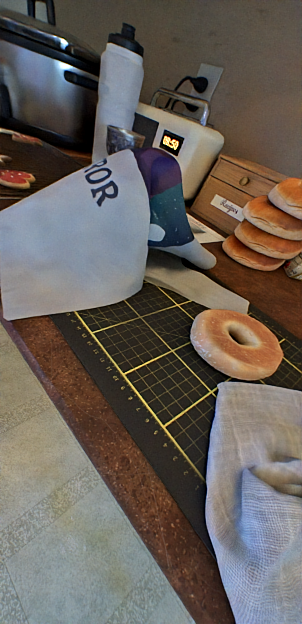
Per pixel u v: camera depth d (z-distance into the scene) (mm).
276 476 121
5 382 878
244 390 165
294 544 95
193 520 106
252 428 140
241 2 392
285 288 321
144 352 169
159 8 484
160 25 498
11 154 376
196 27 453
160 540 100
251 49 410
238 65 434
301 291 328
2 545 588
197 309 225
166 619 572
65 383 139
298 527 95
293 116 412
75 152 565
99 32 612
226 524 103
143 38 537
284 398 172
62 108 484
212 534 98
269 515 97
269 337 186
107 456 117
